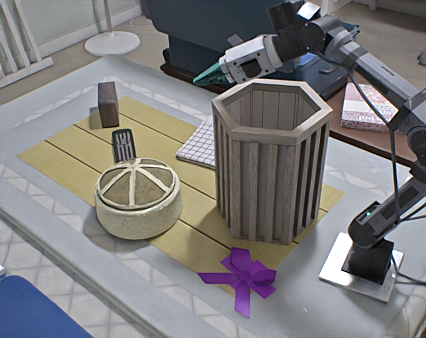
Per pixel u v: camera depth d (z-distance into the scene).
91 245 1.218
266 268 1.134
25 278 1.143
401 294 1.066
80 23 3.440
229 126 1.024
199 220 1.267
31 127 1.652
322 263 1.144
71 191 1.377
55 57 3.298
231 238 1.213
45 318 1.049
